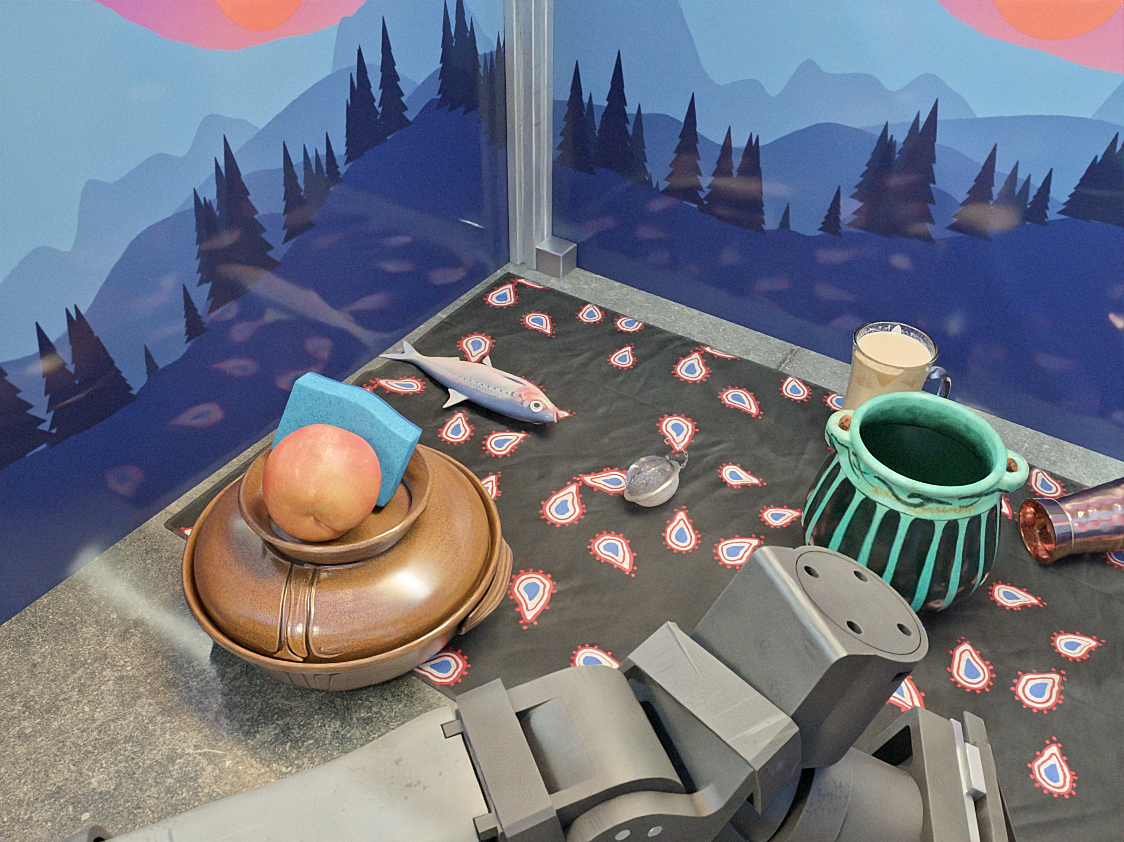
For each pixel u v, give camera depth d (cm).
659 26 103.2
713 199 110.6
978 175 92.9
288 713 75.8
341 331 104.9
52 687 77.3
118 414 84.1
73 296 76.4
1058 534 85.0
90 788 70.8
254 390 97.0
